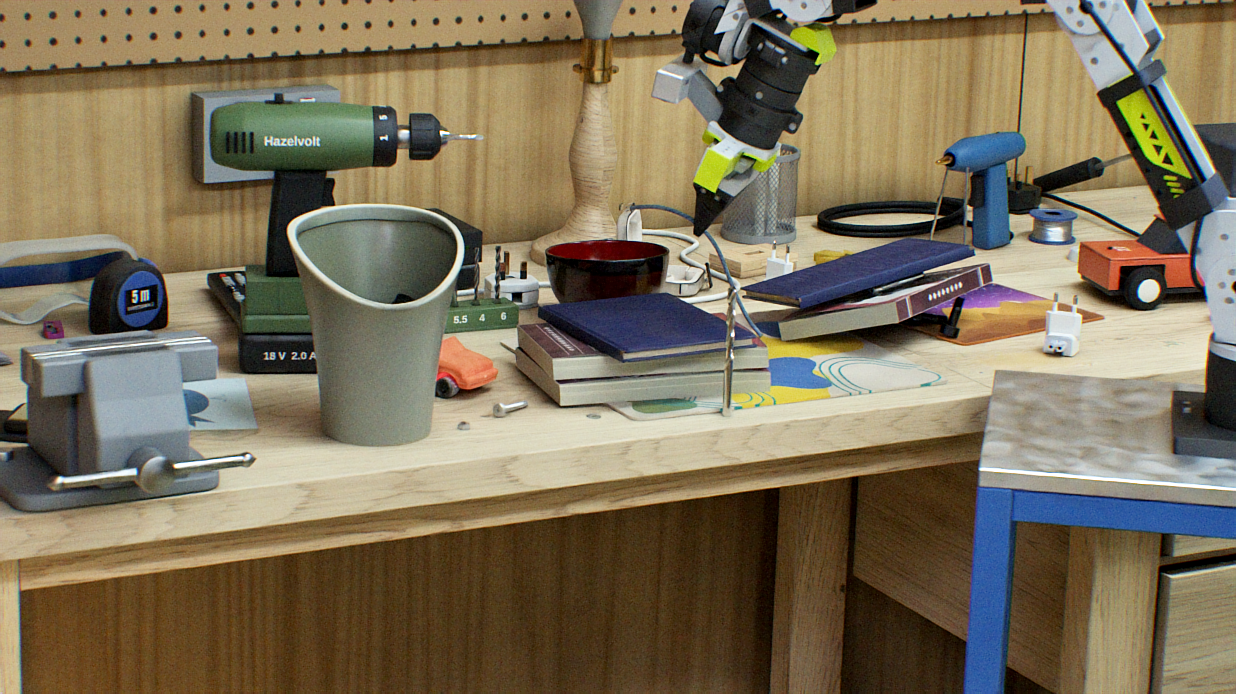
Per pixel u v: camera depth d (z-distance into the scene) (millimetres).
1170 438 2553
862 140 3450
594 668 3459
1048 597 3132
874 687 3655
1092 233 3395
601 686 3470
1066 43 3549
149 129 3047
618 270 2872
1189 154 2564
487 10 3159
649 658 3491
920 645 3672
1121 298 3116
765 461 2726
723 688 3551
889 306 2831
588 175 3159
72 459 2379
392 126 2714
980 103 3513
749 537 3514
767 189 3273
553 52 3237
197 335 2401
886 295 2896
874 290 2904
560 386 2666
